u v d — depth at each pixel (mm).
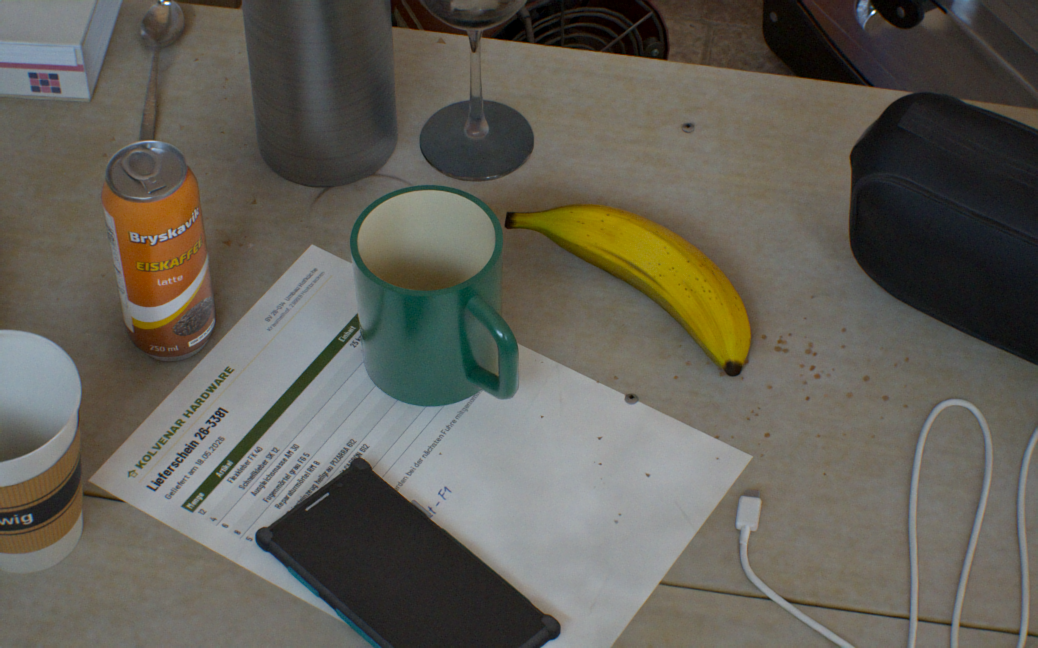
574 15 2341
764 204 1492
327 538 1317
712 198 1496
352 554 1309
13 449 1335
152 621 1296
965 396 1392
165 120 1546
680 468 1360
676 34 2691
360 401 1394
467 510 1343
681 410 1388
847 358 1411
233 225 1485
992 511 1338
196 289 1375
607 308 1438
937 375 1402
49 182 1511
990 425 1378
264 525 1337
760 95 1555
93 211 1494
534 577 1313
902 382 1399
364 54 1436
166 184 1322
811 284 1449
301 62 1427
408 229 1387
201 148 1529
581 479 1356
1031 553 1319
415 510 1328
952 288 1376
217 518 1340
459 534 1332
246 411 1390
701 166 1514
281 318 1435
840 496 1346
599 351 1417
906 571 1312
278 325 1432
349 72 1439
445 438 1376
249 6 1419
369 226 1362
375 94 1466
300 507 1330
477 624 1279
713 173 1510
